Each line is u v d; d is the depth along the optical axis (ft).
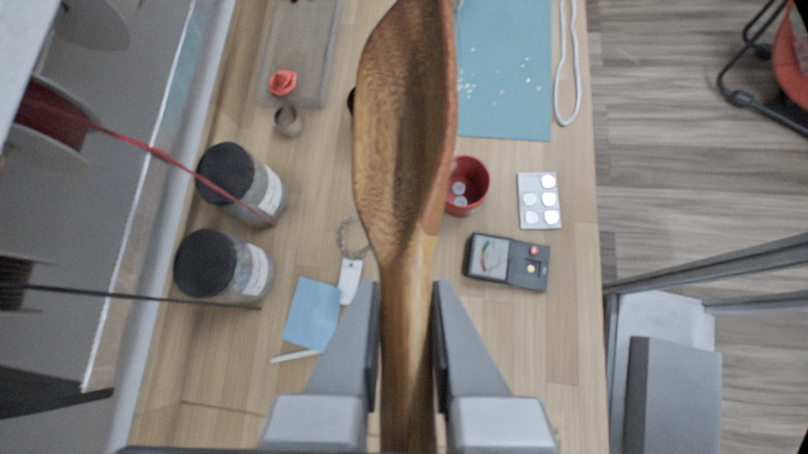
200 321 1.697
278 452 0.176
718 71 4.572
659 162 4.388
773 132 4.272
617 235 4.243
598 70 4.828
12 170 0.962
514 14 1.868
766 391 3.620
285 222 1.763
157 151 0.797
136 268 0.773
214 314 1.695
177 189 1.583
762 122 4.323
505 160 1.674
